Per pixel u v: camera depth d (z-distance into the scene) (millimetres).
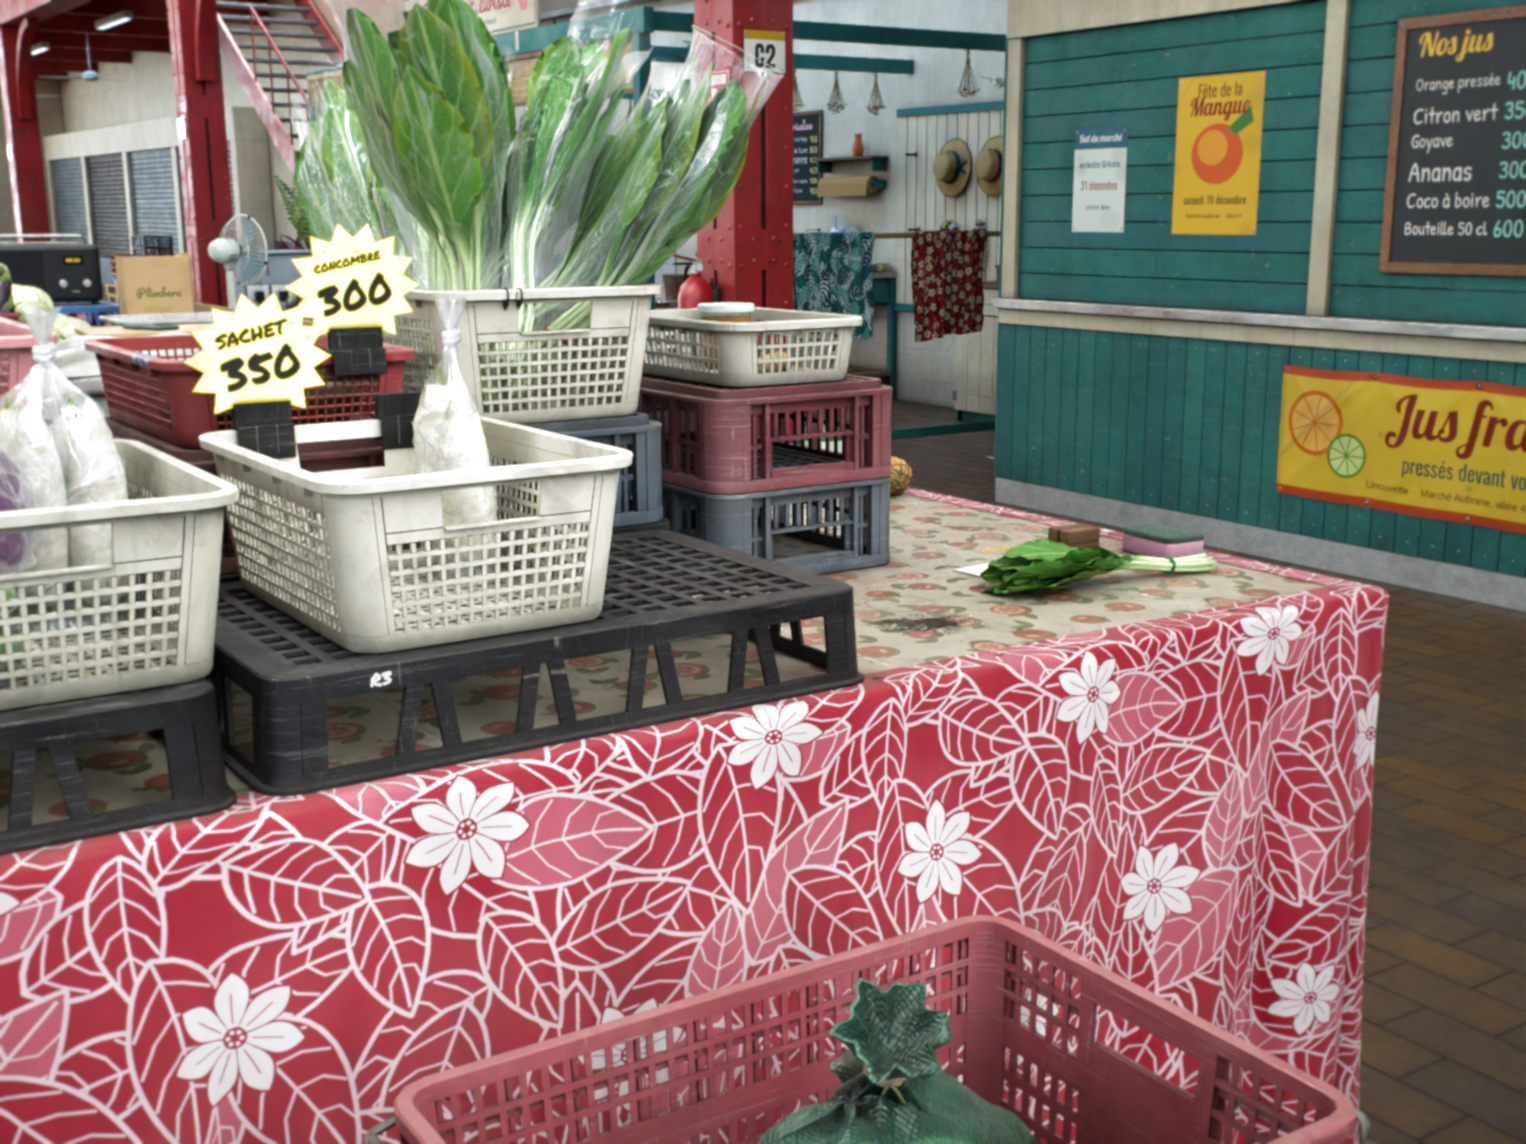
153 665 1352
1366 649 2035
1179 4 6458
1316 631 1974
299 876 1324
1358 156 5921
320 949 1345
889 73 11156
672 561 1773
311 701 1335
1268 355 6314
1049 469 7376
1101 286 7021
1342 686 2009
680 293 7065
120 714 1252
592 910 1484
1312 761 2001
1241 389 6438
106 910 1242
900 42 9199
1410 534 5895
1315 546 6234
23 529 1212
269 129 18304
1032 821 1751
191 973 1289
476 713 1553
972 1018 1462
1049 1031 1405
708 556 1796
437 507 1383
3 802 1328
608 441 1923
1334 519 6153
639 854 1497
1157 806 1882
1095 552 2032
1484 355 5566
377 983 1375
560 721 1463
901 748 1653
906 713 1649
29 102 19034
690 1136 1314
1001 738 1718
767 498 2065
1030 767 1740
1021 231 7383
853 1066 1201
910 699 1646
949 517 2525
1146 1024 1310
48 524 1220
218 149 13504
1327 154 5996
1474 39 5497
